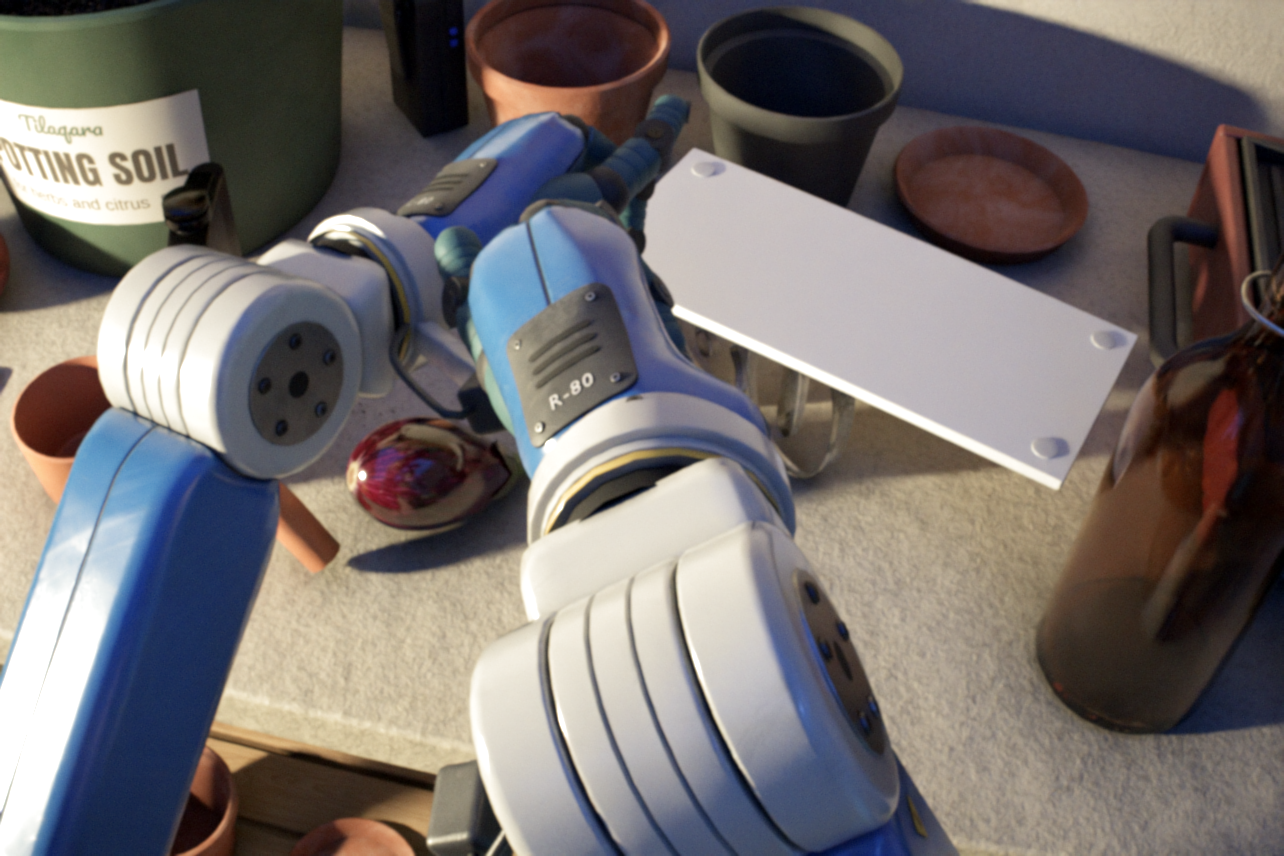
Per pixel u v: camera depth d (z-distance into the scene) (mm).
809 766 261
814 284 685
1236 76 919
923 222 867
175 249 482
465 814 359
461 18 880
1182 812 628
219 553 462
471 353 450
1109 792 635
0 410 761
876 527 734
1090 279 870
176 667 458
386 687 659
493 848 347
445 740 642
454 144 931
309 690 655
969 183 918
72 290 827
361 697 654
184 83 726
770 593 269
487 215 541
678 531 319
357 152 922
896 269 695
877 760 283
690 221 712
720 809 265
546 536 333
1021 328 671
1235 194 785
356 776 1318
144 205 784
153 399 459
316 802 1297
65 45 684
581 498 339
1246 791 635
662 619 275
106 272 830
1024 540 732
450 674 665
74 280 833
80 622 446
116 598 441
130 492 449
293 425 469
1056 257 882
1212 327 765
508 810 272
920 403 635
